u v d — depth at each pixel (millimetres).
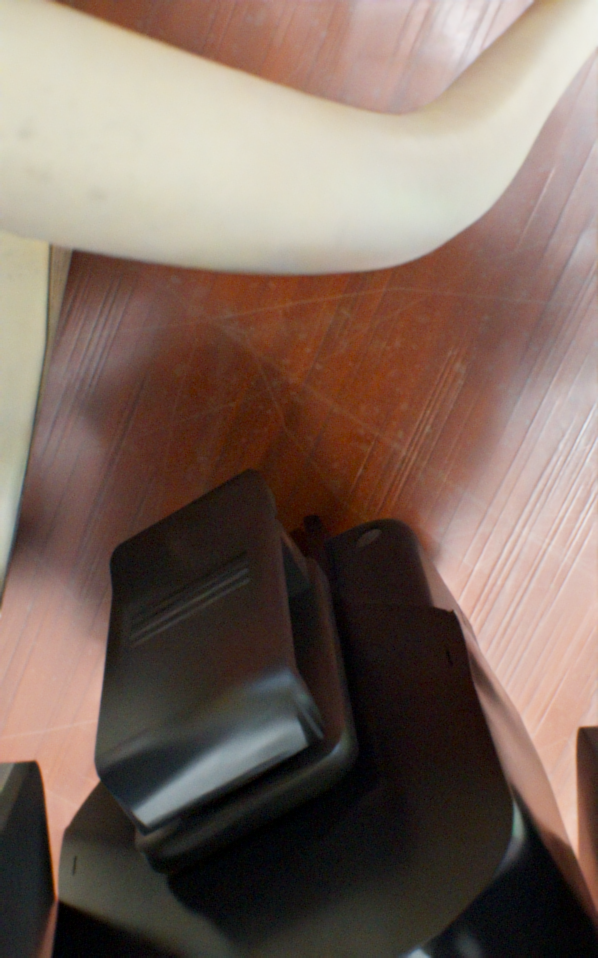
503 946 117
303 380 189
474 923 116
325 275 184
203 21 172
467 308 187
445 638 150
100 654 202
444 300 187
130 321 185
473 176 74
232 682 137
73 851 155
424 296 186
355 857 128
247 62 174
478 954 116
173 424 190
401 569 172
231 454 192
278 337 187
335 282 185
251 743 135
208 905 134
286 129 50
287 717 135
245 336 187
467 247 184
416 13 173
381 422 192
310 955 121
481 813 124
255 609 147
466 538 199
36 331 155
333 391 190
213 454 192
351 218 56
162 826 138
